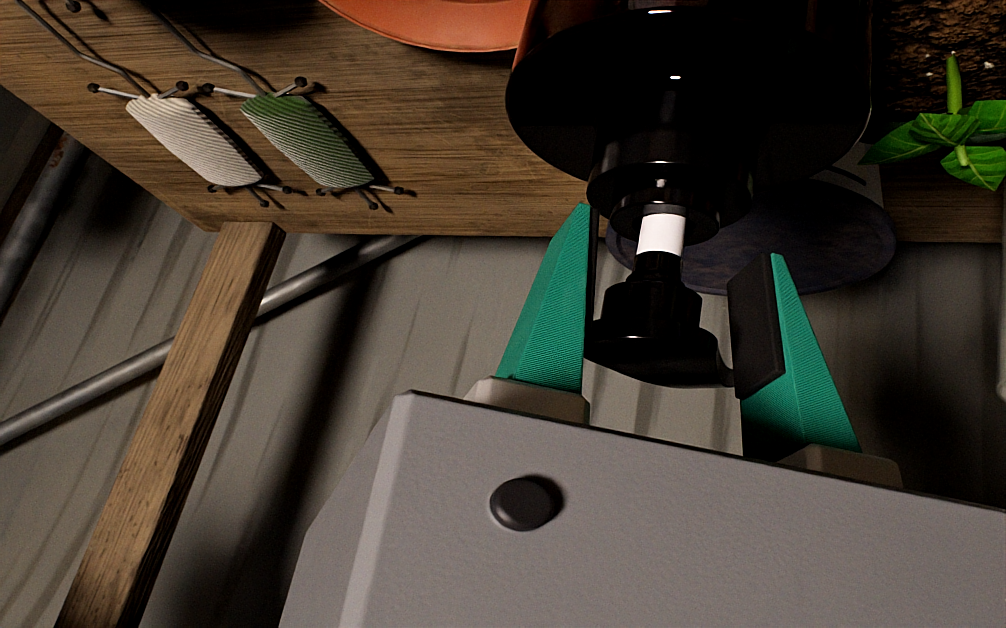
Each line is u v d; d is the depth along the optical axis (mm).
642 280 145
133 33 410
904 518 99
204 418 549
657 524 88
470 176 501
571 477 88
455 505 82
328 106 448
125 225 1138
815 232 371
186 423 541
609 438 93
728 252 402
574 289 137
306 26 386
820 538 93
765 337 149
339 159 474
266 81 434
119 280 1105
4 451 1005
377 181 524
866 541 95
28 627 887
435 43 353
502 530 82
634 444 93
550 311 132
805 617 87
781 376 143
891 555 95
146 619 857
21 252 934
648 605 82
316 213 583
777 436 139
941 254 840
